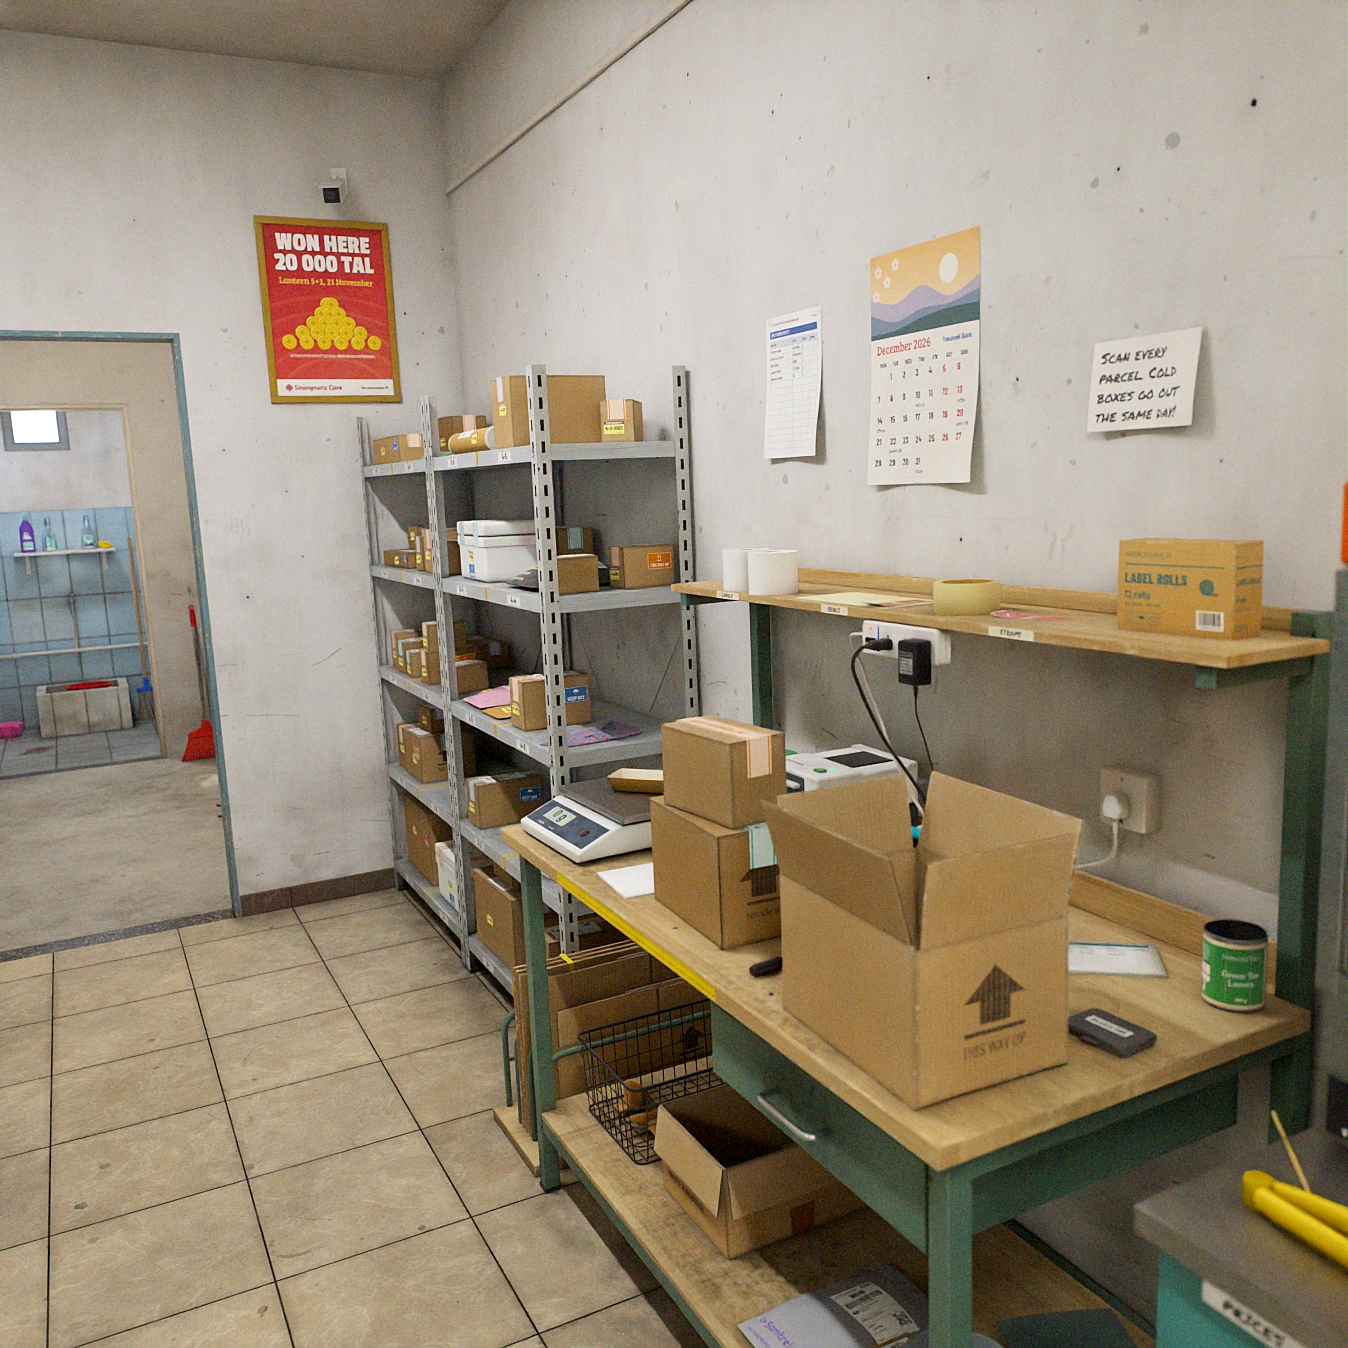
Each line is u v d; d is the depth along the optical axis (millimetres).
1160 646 1434
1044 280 1840
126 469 8294
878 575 2259
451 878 3972
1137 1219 1066
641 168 2988
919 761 2253
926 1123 1285
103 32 3732
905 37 2061
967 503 2053
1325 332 1448
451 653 3625
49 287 3819
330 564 4338
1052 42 1774
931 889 1260
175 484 6916
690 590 2501
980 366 1987
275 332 4144
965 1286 1311
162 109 3902
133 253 3917
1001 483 1974
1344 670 1046
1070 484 1840
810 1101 1531
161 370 6805
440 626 3610
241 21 3692
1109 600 1763
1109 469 1768
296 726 4356
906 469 2184
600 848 2208
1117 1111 1394
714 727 1863
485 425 4179
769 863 1790
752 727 1857
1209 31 1541
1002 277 1919
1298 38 1437
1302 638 1449
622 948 2813
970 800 1539
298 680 4338
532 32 3505
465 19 3750
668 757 1905
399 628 4486
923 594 2146
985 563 2030
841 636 2436
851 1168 1460
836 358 2345
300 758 4377
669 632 3141
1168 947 1722
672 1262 2036
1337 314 1432
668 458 3034
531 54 3530
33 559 8101
